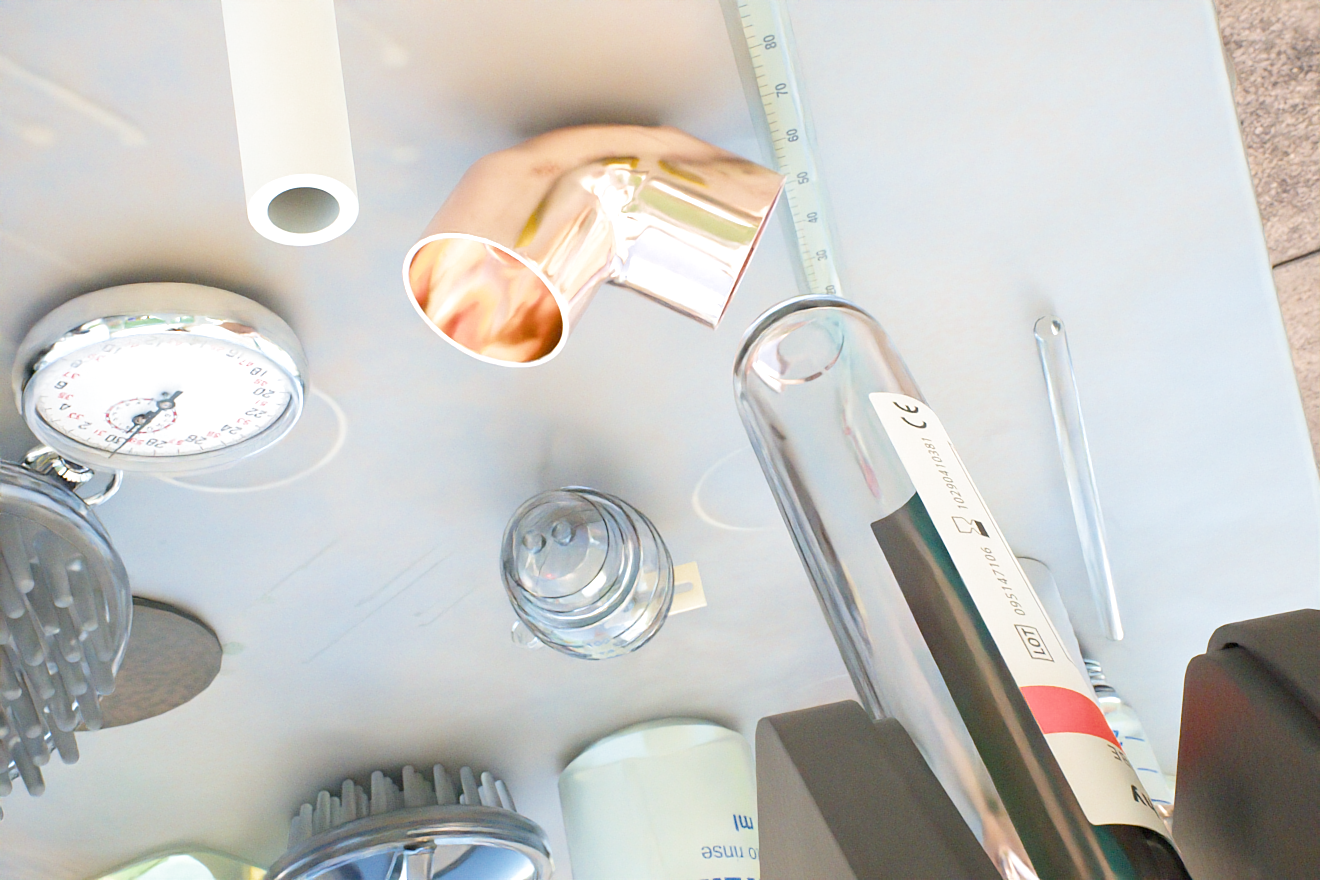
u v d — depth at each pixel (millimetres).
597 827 550
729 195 325
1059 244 400
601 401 416
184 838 569
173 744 516
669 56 330
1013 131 366
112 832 555
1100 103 364
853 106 350
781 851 101
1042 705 108
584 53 325
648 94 337
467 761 563
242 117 164
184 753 522
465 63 322
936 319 415
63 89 310
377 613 477
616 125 332
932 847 89
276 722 517
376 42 314
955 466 126
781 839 100
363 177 341
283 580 454
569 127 331
